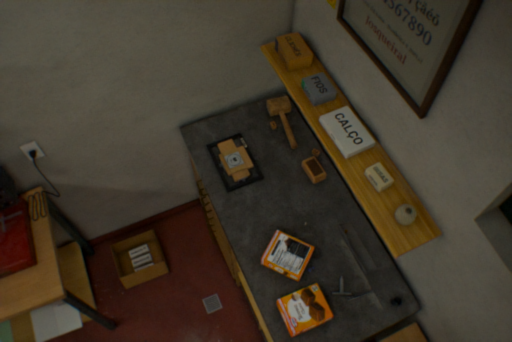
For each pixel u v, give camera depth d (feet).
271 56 6.049
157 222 9.576
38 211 6.605
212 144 6.943
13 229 6.190
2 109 5.352
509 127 3.155
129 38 5.369
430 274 5.157
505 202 3.931
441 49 3.528
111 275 8.926
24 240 6.096
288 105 7.188
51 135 6.146
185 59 6.090
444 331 5.266
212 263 9.063
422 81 3.947
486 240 3.901
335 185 6.580
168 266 9.033
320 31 5.623
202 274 8.937
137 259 9.008
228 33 6.021
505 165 3.341
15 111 5.482
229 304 8.599
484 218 4.001
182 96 6.704
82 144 6.603
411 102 4.186
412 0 3.625
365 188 4.905
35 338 7.582
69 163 6.828
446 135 3.960
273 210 6.368
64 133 6.235
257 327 8.350
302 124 7.205
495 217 4.004
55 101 5.666
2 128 5.608
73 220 8.223
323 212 6.341
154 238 9.283
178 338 8.243
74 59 5.253
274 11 6.027
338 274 5.839
